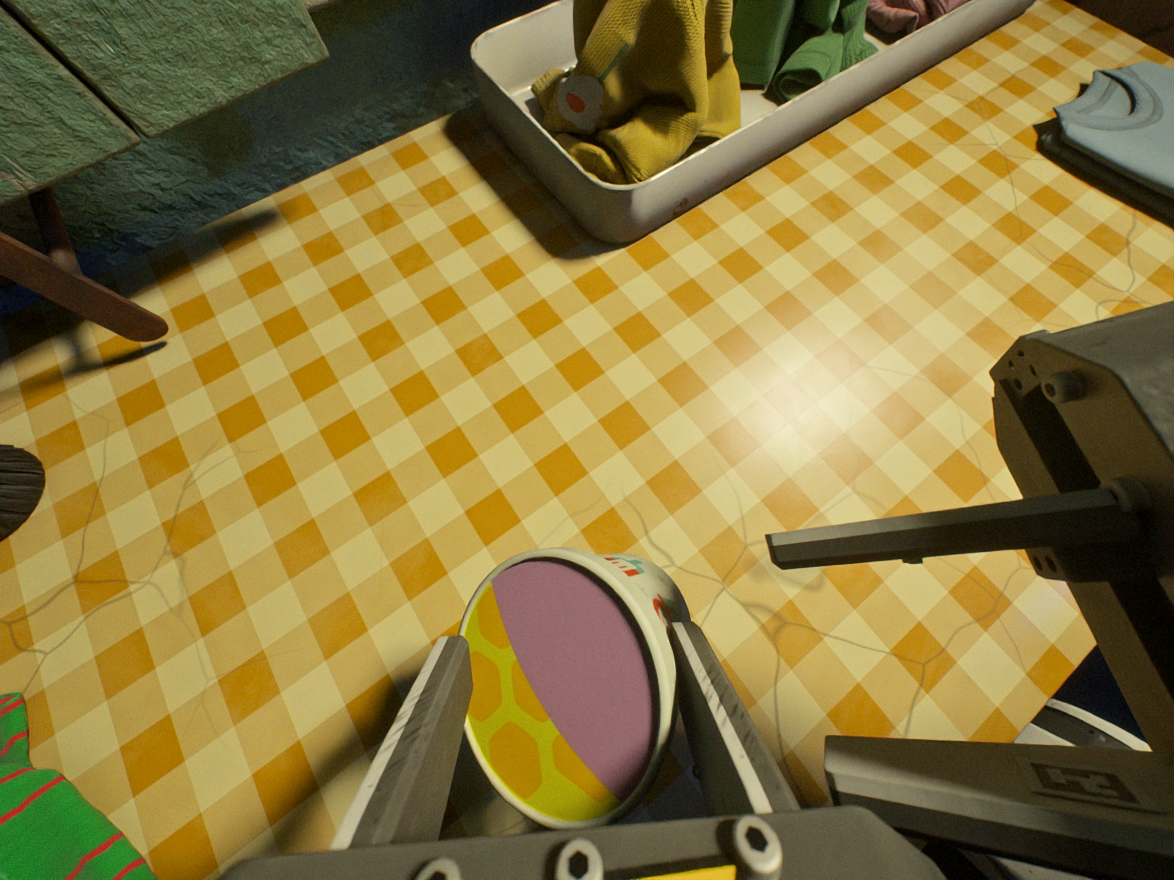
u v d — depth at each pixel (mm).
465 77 349
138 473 238
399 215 305
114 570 220
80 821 176
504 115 296
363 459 241
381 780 73
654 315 276
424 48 315
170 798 187
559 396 255
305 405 253
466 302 279
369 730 196
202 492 234
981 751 83
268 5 197
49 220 228
